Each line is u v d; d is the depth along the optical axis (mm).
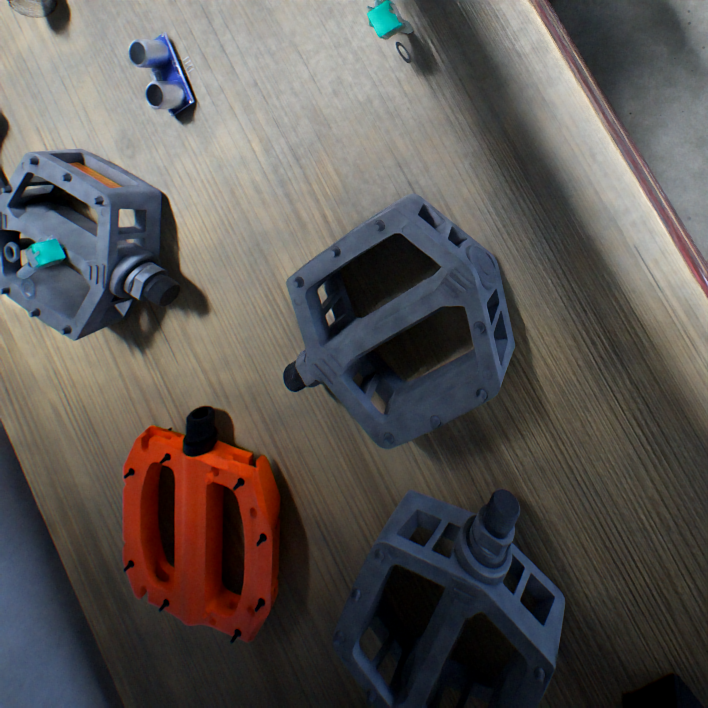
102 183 271
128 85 282
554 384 219
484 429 230
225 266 269
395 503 246
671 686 206
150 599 274
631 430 211
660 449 208
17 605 317
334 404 254
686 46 1150
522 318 222
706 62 1140
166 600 270
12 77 309
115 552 306
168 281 258
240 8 257
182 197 275
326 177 248
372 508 250
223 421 275
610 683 219
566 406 218
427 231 200
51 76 299
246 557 253
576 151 211
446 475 237
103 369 300
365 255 244
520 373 224
